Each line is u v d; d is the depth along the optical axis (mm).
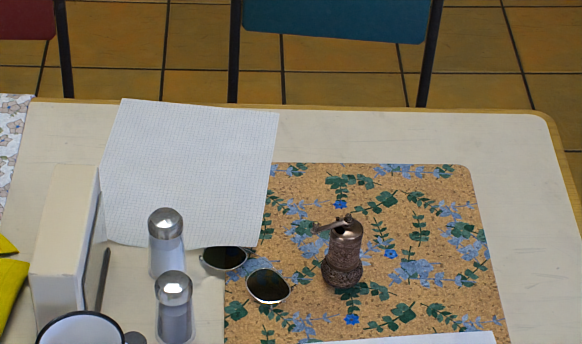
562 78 2758
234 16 1816
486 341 1148
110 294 1187
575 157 2536
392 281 1207
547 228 1281
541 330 1166
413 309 1178
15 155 1346
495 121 1425
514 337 1158
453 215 1288
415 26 1791
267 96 2681
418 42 1808
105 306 1174
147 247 1240
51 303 1071
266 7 1801
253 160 1352
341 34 1813
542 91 2717
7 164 1333
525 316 1180
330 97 2683
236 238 1244
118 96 2665
